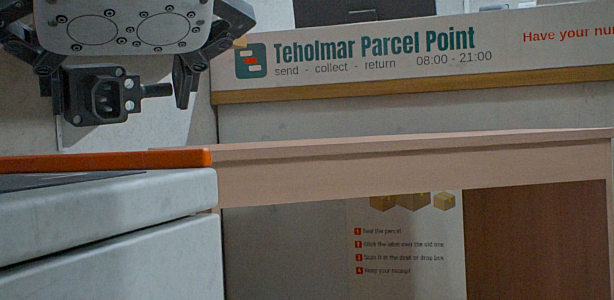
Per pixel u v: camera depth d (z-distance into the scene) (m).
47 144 1.311
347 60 1.825
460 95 1.779
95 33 0.462
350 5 2.108
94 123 0.532
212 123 1.945
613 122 1.688
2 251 0.361
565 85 1.712
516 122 1.746
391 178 1.190
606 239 1.314
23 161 0.628
